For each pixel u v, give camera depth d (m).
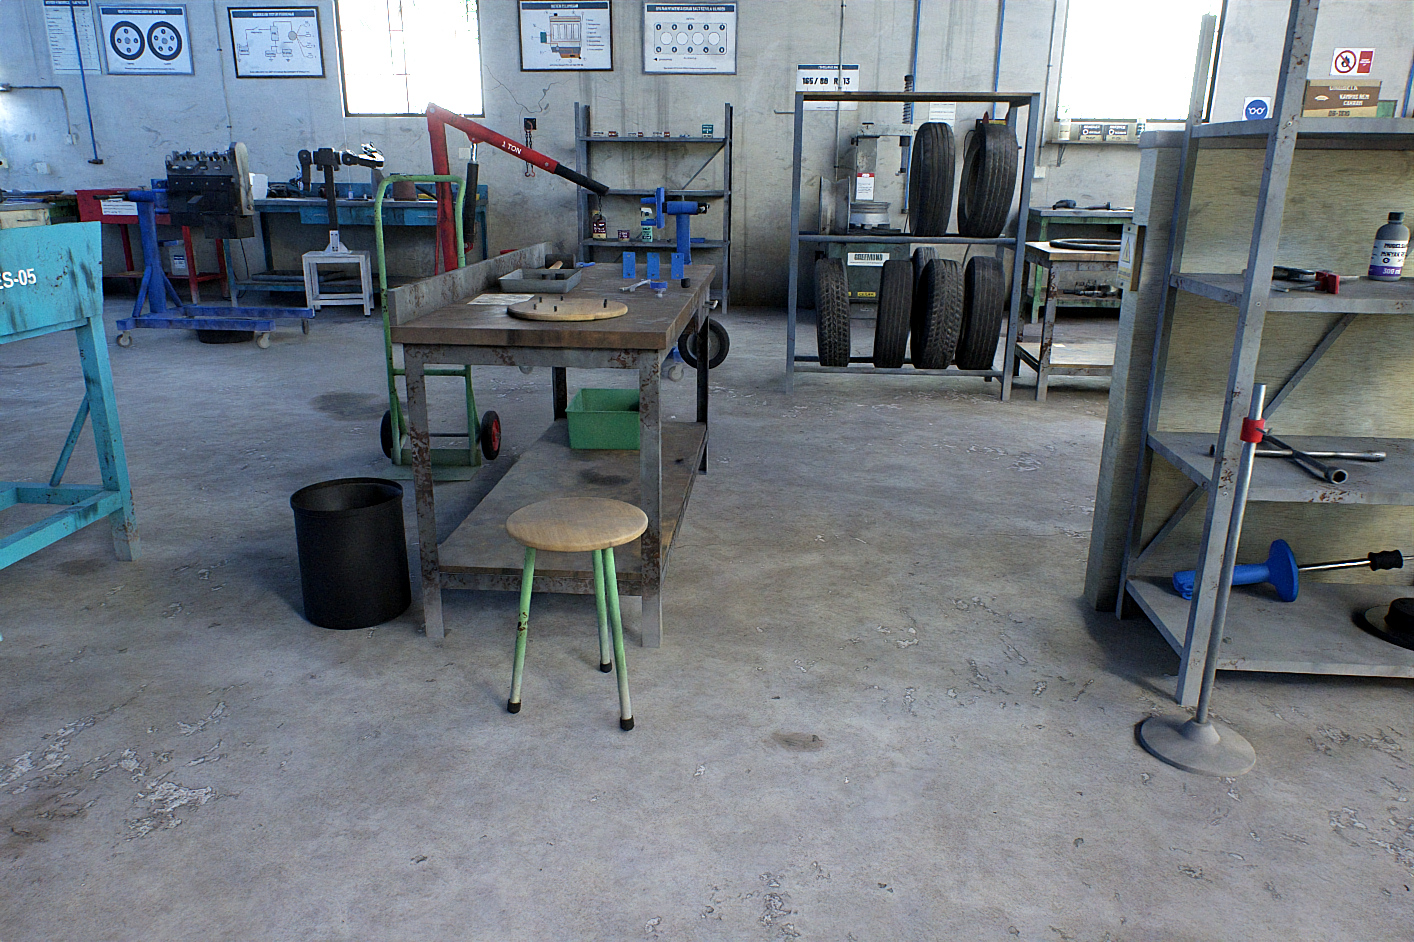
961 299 5.056
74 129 8.538
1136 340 2.521
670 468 3.303
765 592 2.845
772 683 2.347
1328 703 2.285
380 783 1.956
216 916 1.609
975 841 1.806
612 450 3.502
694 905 1.643
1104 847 1.794
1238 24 7.625
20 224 6.854
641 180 8.303
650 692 2.302
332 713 2.201
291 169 8.497
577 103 7.711
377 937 1.569
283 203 7.867
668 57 7.998
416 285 2.405
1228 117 7.821
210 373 5.650
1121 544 2.682
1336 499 2.109
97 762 2.014
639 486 3.117
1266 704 2.278
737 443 4.352
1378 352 2.484
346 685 2.319
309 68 8.234
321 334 6.940
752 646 2.526
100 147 8.567
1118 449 2.606
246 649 2.483
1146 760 2.058
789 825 1.845
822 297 5.101
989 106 7.930
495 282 3.057
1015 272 4.997
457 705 2.239
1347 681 2.384
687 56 7.985
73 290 2.720
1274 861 1.762
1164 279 2.450
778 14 7.851
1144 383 2.551
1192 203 2.415
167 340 6.652
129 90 8.407
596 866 1.732
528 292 2.890
